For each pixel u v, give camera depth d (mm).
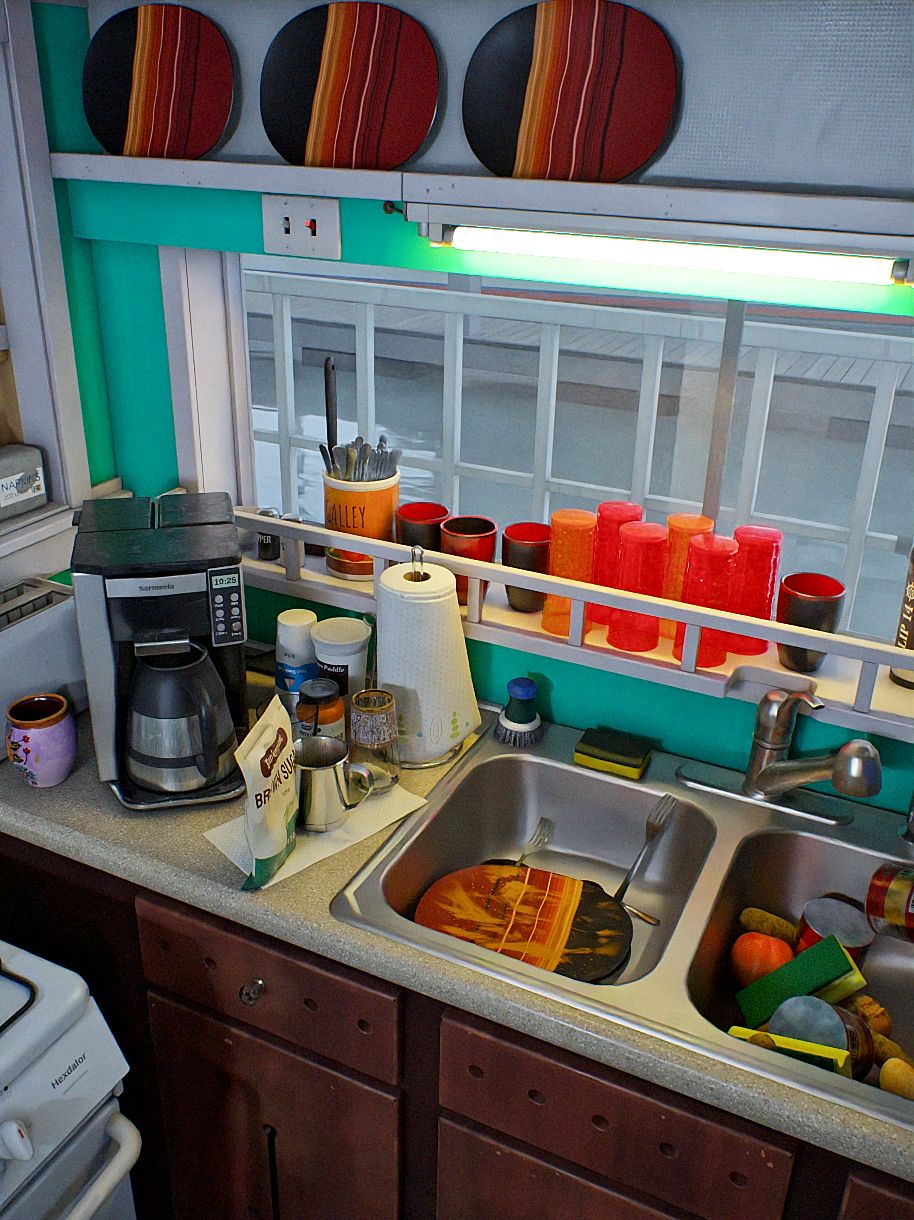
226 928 1444
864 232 1234
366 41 1531
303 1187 1579
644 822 1627
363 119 1560
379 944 1299
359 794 1578
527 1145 1353
